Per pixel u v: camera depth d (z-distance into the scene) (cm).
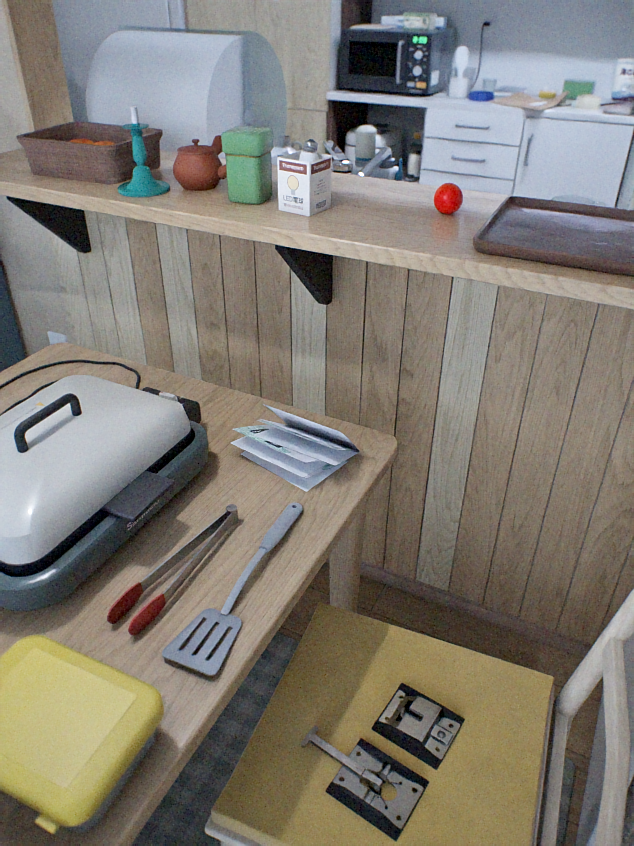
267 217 119.3
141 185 130.5
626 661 130.4
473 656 102.0
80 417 96.0
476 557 162.7
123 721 65.2
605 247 104.8
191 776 138.4
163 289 166.4
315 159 118.9
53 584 80.6
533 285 98.8
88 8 186.2
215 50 161.6
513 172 303.1
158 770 67.5
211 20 335.6
